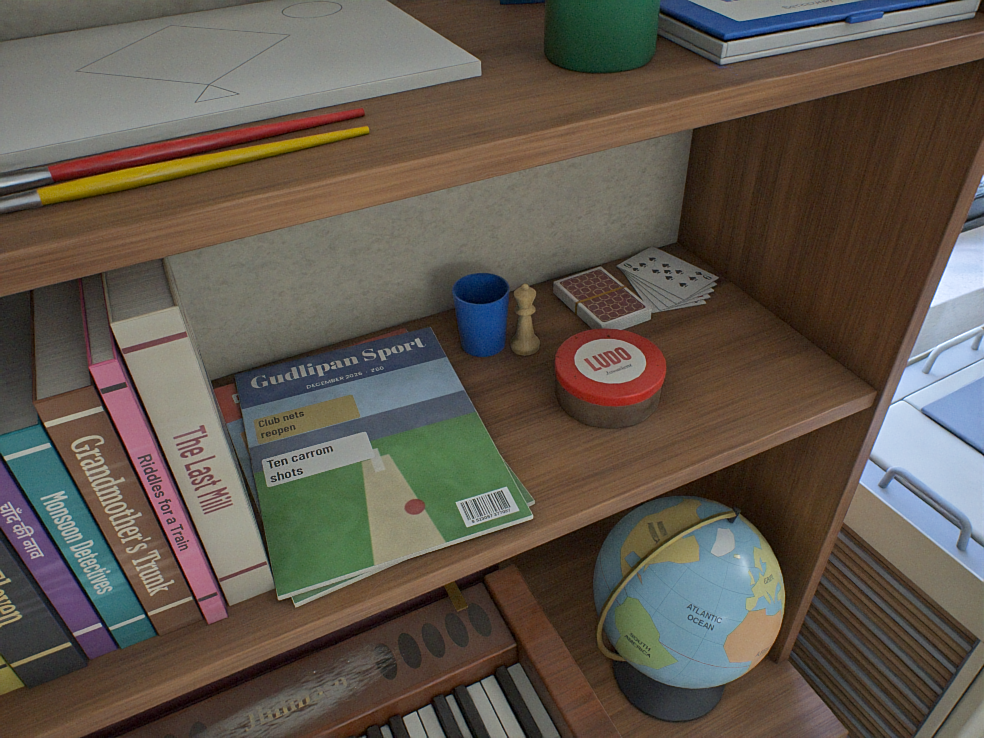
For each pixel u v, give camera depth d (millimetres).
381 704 720
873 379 668
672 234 859
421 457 611
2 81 424
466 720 738
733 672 767
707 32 457
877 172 602
